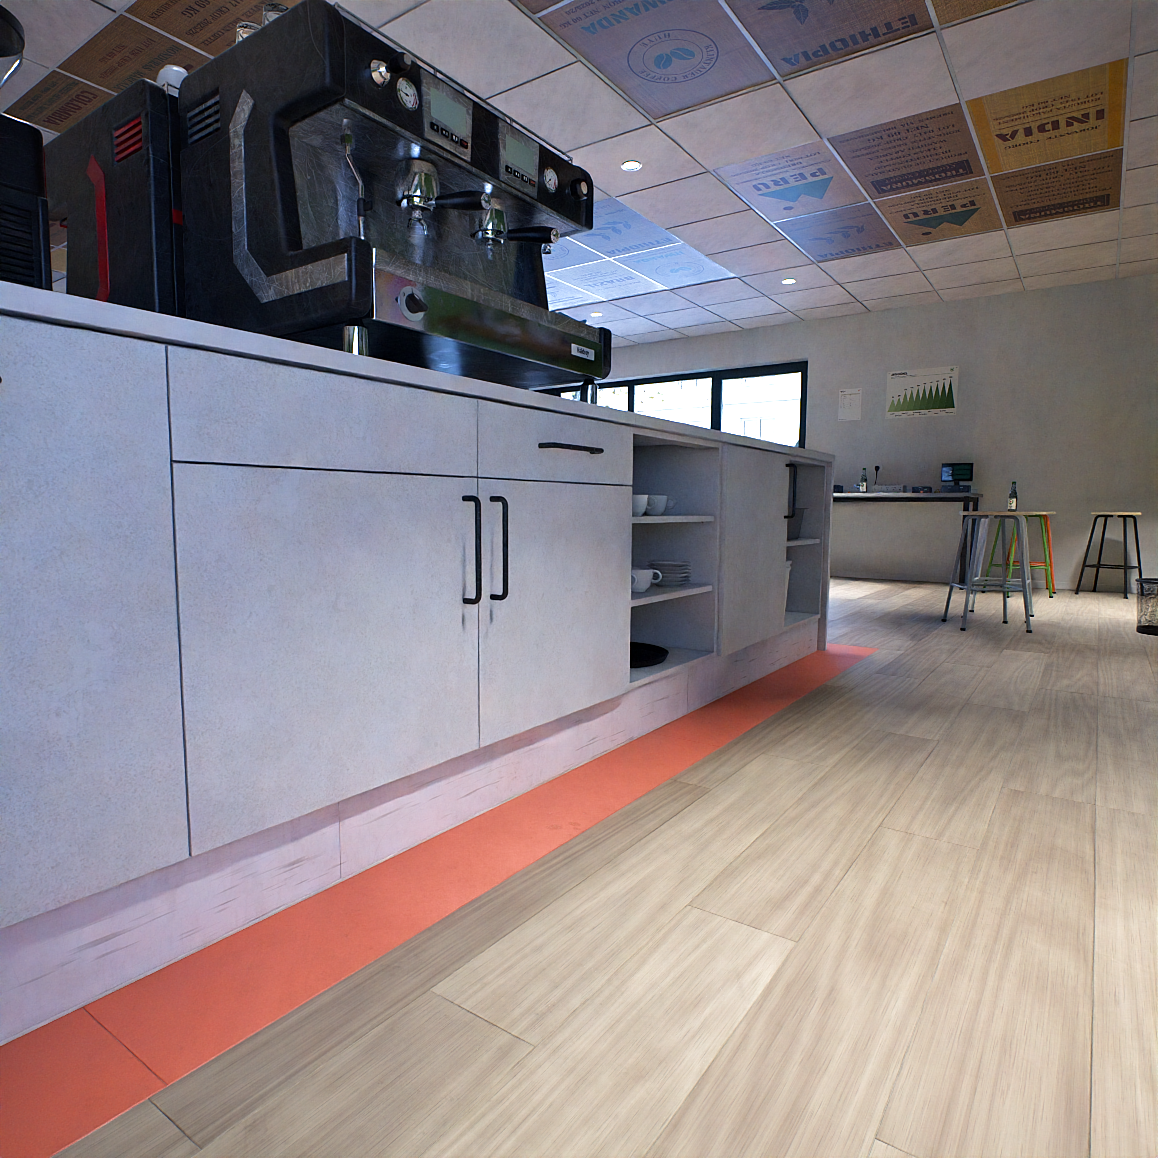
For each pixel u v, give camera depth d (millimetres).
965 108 3425
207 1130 774
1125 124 3543
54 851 902
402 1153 749
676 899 1247
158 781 1000
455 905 1224
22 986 908
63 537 890
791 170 4086
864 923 1176
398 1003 979
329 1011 962
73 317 878
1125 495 5962
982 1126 785
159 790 1002
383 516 1287
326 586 1201
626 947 1109
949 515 6719
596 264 5699
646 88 3295
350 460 1223
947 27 2841
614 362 8623
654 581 2247
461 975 1040
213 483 1037
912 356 6793
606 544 1874
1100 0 2666
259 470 1092
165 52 3038
